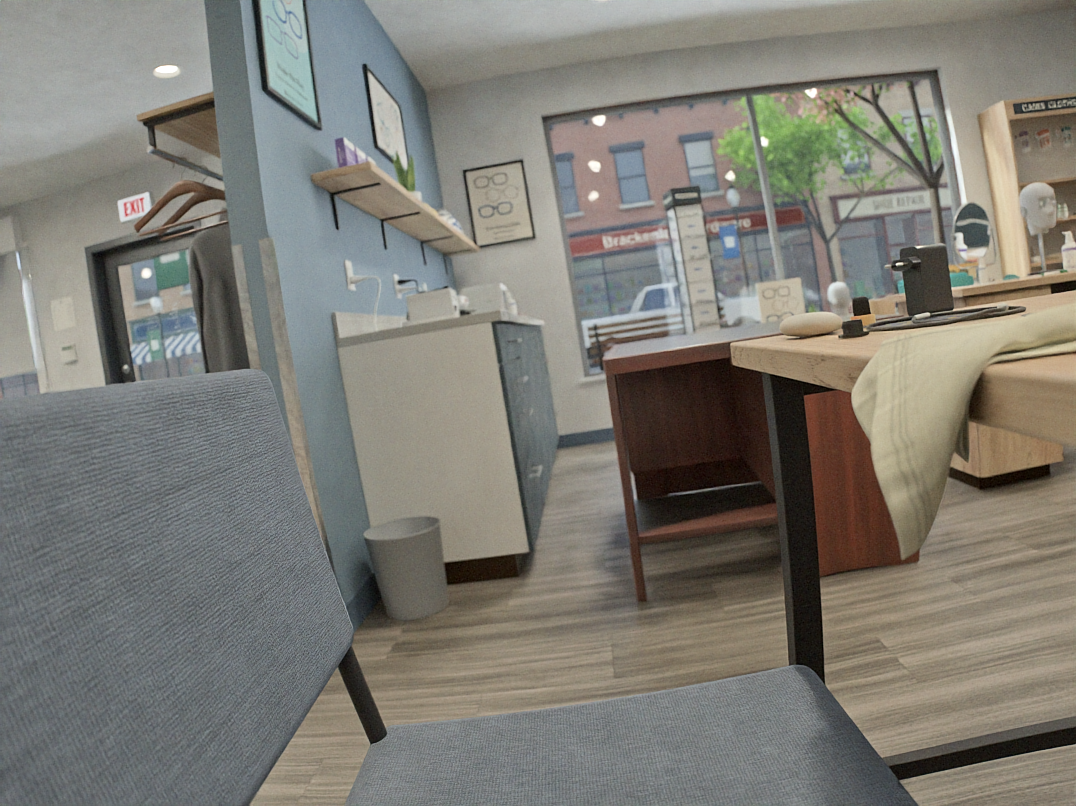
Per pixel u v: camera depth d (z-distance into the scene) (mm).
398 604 2063
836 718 478
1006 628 1316
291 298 1968
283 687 420
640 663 1561
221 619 377
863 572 1807
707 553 2233
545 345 4825
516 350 2764
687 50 4549
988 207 4474
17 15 2657
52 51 3008
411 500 2321
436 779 495
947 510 2133
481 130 4715
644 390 2724
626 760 484
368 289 2748
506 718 575
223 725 341
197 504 390
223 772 326
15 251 5036
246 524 443
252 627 408
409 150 3900
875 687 1237
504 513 2300
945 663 1251
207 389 444
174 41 3226
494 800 459
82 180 4920
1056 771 885
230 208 1858
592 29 4075
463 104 4706
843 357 467
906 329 597
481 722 574
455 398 2276
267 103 1939
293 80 2144
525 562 2475
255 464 483
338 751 1347
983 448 2188
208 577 378
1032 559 1608
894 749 1034
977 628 1350
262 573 444
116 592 294
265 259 1863
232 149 1842
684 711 538
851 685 1267
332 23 2677
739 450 2691
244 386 501
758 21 4184
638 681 1476
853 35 4437
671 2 3798
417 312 2318
